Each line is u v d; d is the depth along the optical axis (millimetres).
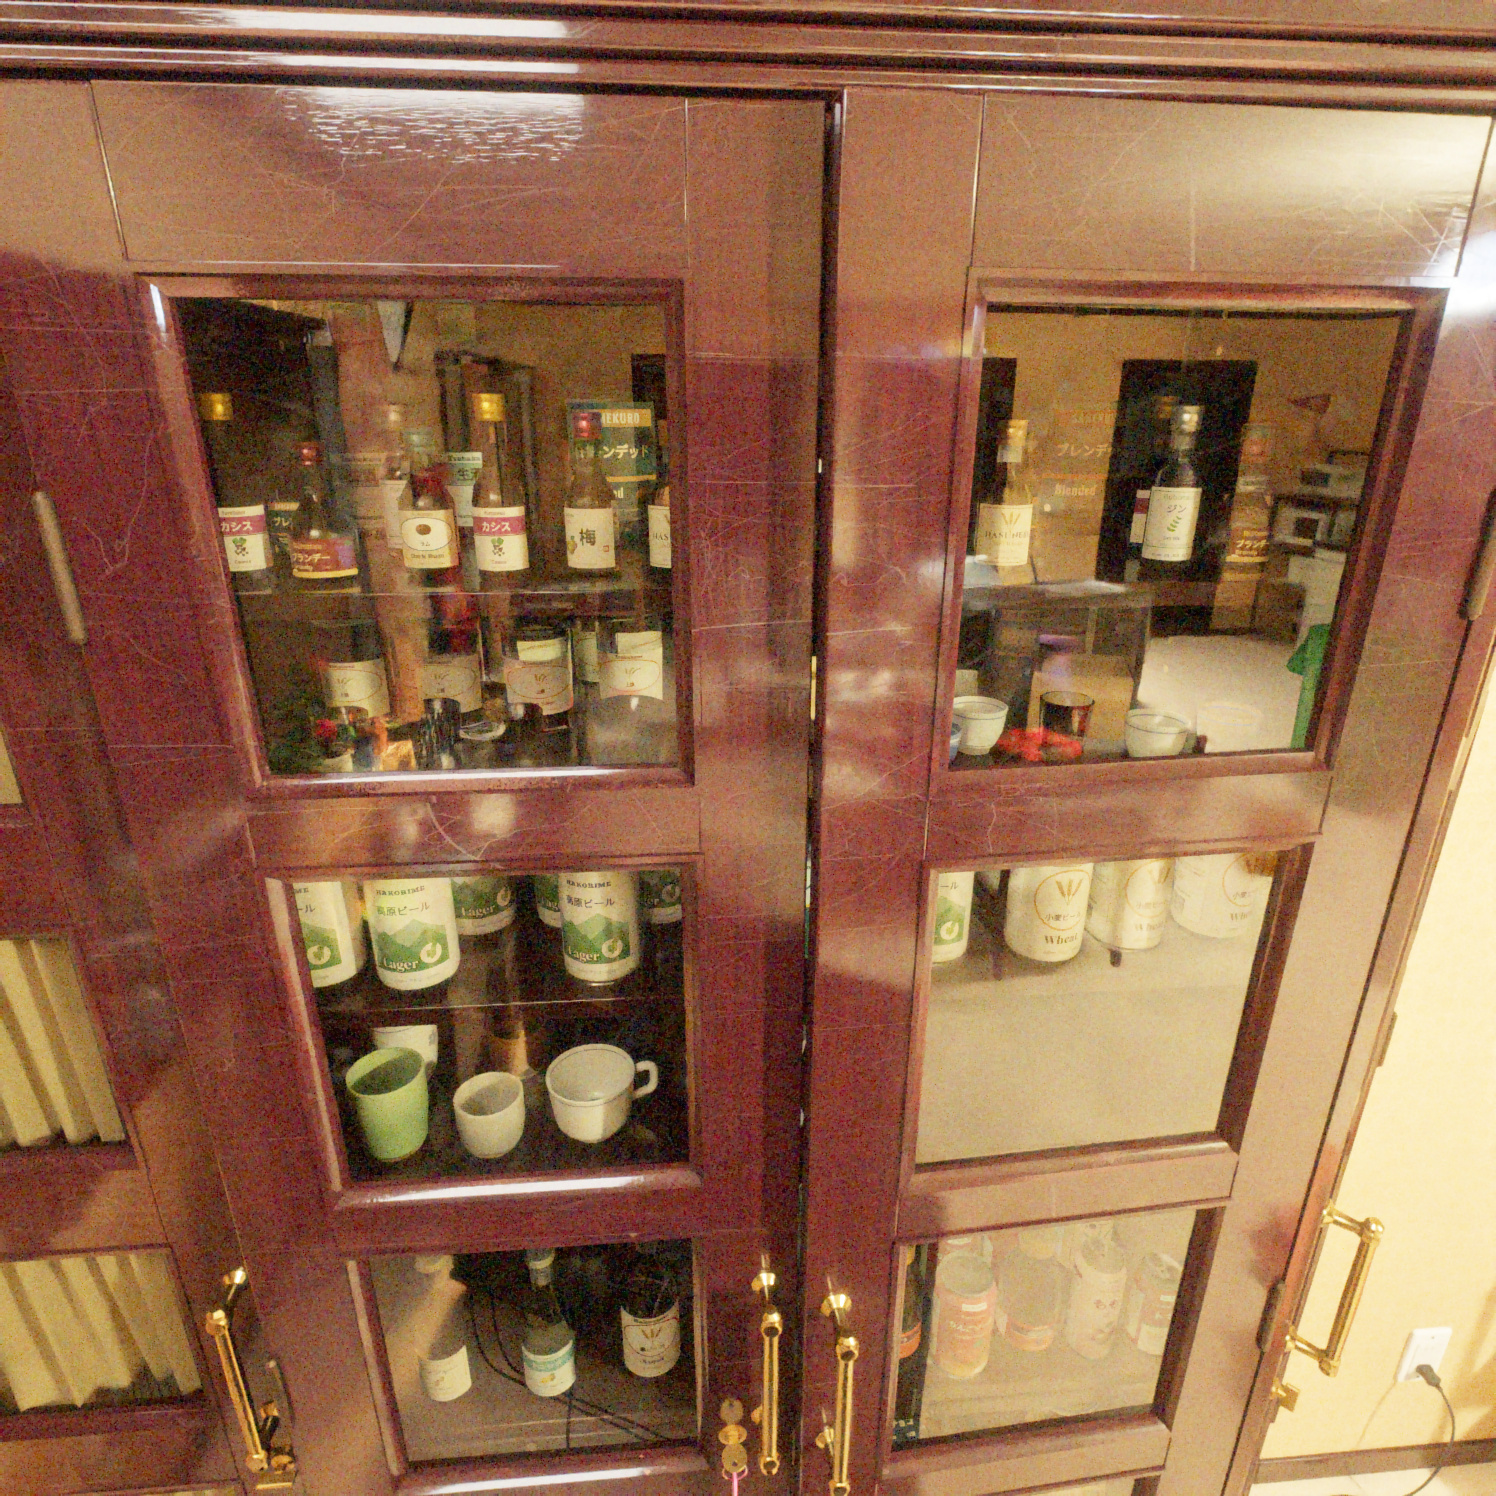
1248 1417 948
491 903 815
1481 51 513
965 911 776
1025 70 510
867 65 503
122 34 463
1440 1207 1463
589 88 502
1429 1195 1451
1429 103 529
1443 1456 1540
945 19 481
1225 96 520
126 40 470
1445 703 675
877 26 487
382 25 468
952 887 758
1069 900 763
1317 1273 1494
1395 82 528
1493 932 1276
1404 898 735
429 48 480
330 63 480
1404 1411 1642
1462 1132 1408
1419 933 1266
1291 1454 1659
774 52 487
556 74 490
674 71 493
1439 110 537
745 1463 863
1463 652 658
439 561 670
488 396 623
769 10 472
